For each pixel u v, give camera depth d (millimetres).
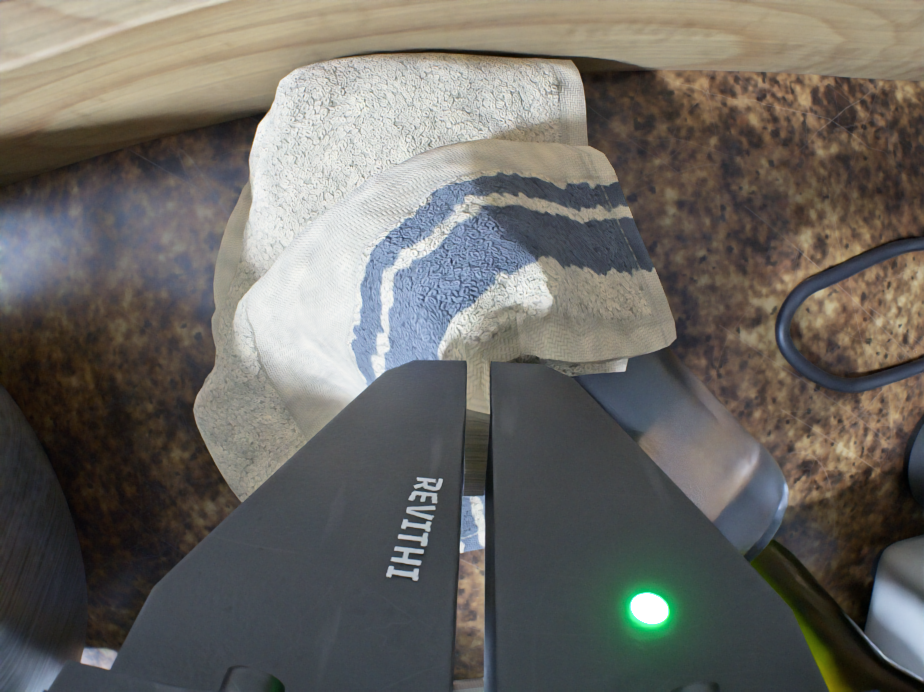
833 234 202
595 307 128
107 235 202
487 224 115
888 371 205
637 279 146
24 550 138
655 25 150
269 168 148
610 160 199
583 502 69
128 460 214
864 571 223
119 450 214
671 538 63
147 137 190
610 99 196
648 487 72
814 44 158
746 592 55
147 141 197
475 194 121
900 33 144
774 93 194
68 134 163
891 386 211
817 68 183
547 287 110
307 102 141
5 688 113
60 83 124
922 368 203
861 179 199
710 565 59
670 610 54
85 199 199
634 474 75
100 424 212
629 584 57
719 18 143
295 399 174
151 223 201
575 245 134
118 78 133
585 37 159
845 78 193
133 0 106
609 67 188
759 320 207
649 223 202
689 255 203
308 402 176
